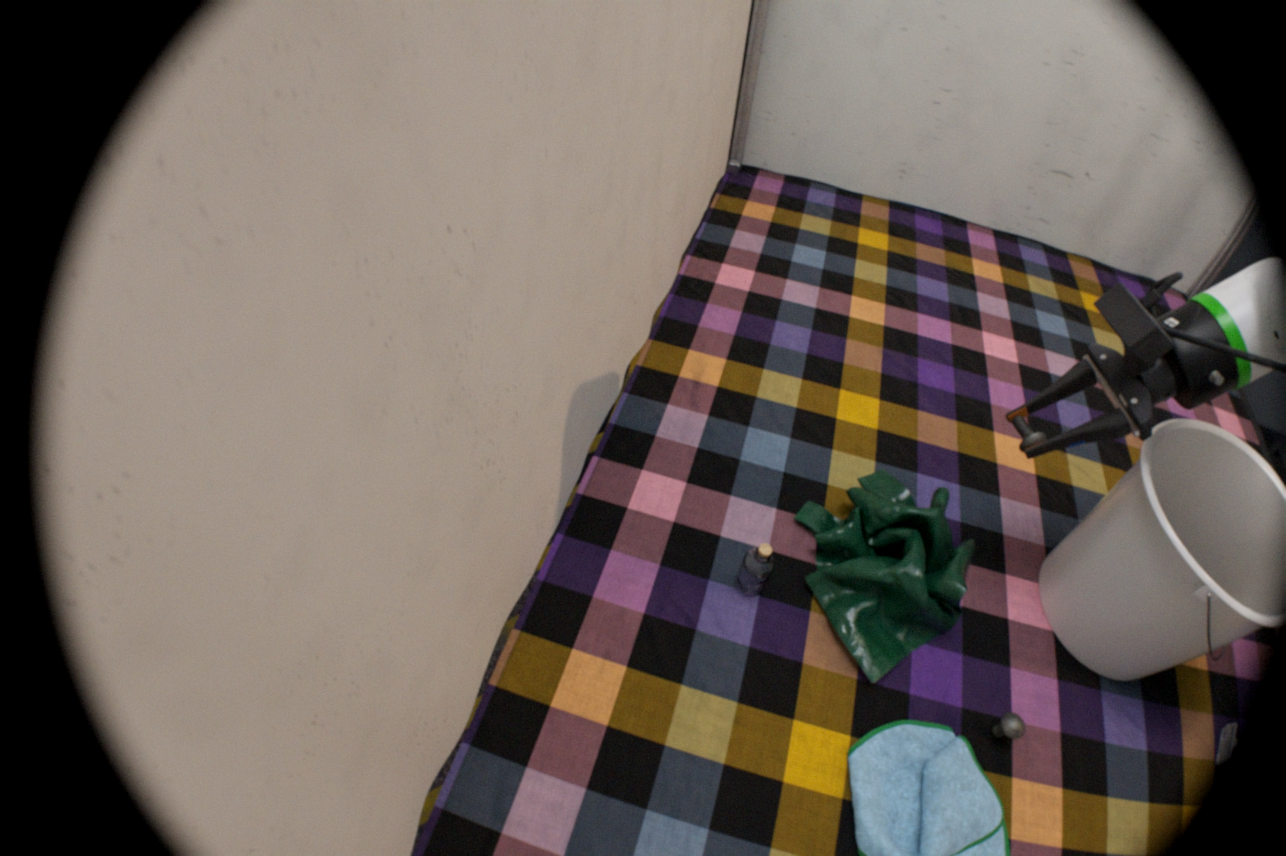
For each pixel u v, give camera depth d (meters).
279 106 0.200
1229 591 0.629
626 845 0.548
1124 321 0.467
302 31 0.195
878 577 0.667
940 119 1.217
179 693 0.221
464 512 0.483
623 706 0.633
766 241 1.225
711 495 0.814
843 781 0.599
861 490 0.768
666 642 0.681
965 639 0.708
